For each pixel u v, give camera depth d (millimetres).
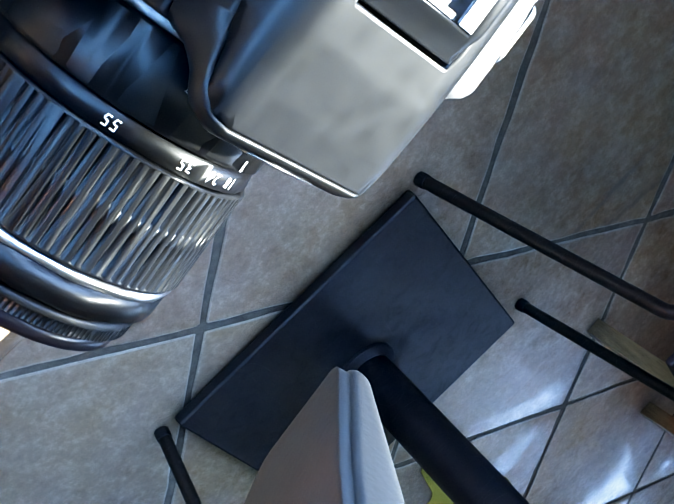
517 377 2068
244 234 1428
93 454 1510
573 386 2227
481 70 249
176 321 1451
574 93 1657
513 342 1984
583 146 1751
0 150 215
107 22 210
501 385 2051
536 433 2251
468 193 1651
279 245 1479
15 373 1344
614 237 1972
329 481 76
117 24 209
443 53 211
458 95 250
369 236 1545
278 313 1560
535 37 1534
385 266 1596
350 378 87
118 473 1564
